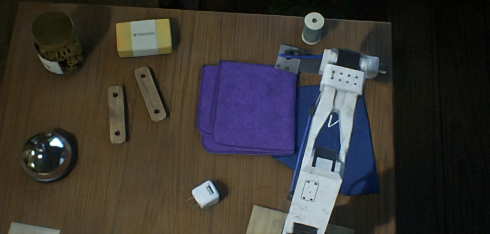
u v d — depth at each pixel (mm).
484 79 2276
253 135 1187
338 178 900
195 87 1228
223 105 1205
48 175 1132
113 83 1226
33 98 1211
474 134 2203
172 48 1241
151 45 1224
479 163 2167
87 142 1184
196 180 1165
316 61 1016
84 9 1280
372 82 1241
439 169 2156
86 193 1151
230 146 1182
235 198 1155
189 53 1252
